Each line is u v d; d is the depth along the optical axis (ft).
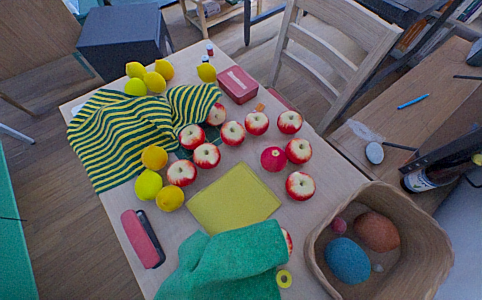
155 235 1.495
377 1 2.871
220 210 1.515
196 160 1.597
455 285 1.162
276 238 1.293
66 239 3.708
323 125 2.725
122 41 3.788
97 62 4.057
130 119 1.797
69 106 2.108
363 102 5.258
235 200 1.593
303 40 2.386
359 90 4.049
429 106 2.433
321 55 2.306
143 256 1.306
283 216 1.575
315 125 4.913
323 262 1.409
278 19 7.076
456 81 2.632
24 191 4.140
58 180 4.253
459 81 2.632
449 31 5.131
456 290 1.133
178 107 1.886
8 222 3.142
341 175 1.736
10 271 2.829
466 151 1.527
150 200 1.636
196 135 1.680
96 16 4.188
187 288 0.939
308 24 6.929
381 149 2.047
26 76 5.743
